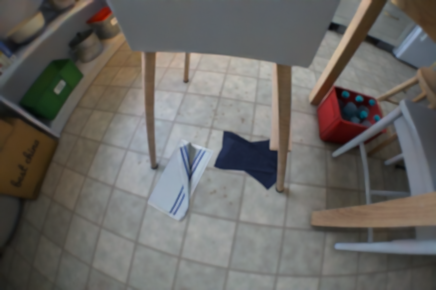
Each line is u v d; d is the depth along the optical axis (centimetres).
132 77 100.0
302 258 54.9
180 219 62.4
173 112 86.4
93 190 66.8
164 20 20.0
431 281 39.6
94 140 79.0
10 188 47.3
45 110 68.4
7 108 52.4
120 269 51.9
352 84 98.5
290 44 20.4
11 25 47.1
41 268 46.2
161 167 73.0
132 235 59.0
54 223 57.5
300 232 59.9
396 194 45.2
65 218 59.4
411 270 44.9
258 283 51.2
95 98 93.0
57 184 66.8
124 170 71.9
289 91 30.9
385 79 104.3
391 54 125.3
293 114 85.7
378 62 114.9
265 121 83.7
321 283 49.2
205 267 54.5
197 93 92.0
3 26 43.2
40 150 65.5
